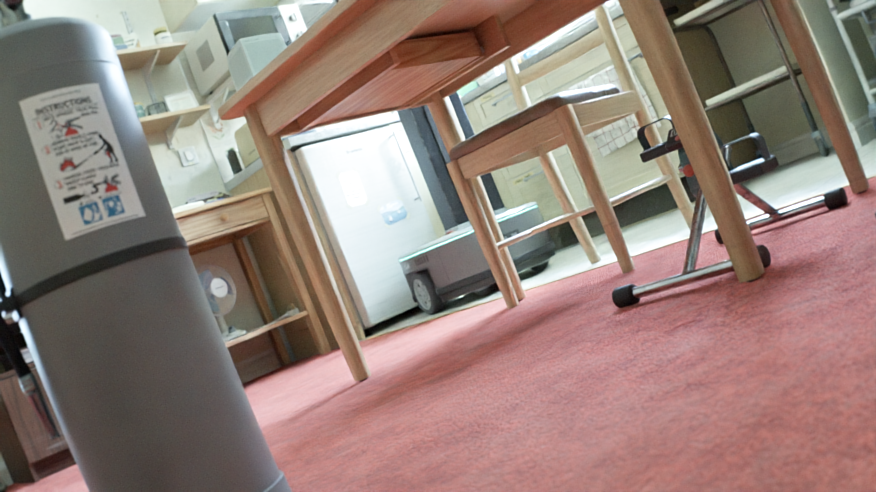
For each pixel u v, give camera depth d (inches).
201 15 146.44
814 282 39.69
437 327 101.45
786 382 26.66
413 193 144.26
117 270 30.99
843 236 48.50
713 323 40.59
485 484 29.52
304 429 60.14
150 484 30.20
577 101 81.31
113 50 34.84
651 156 64.26
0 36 30.58
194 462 30.86
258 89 72.57
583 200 145.44
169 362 31.31
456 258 118.43
